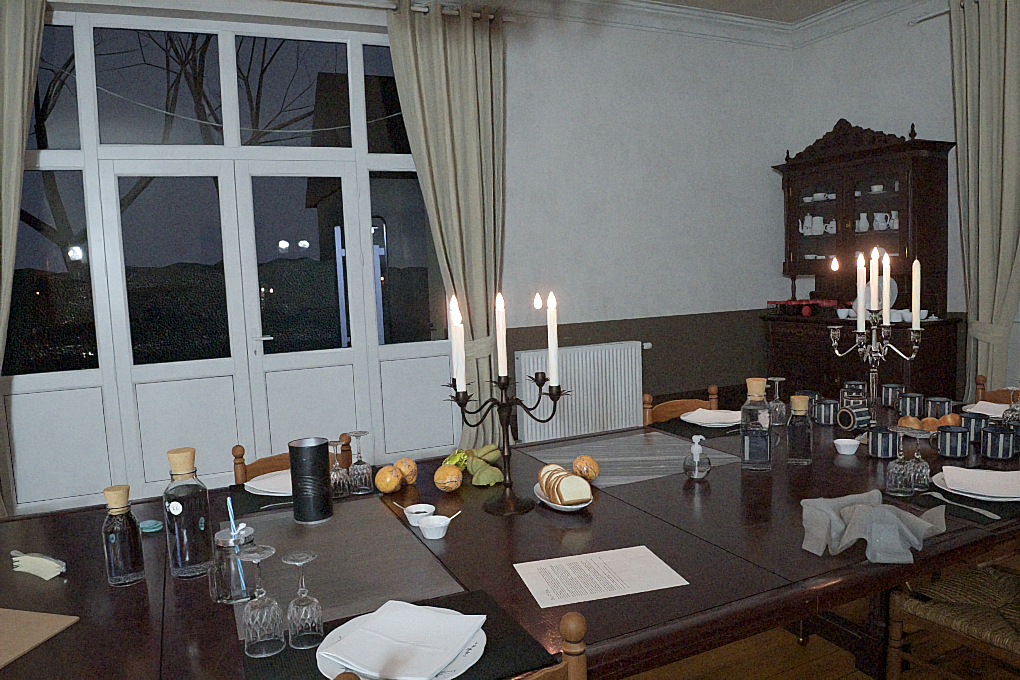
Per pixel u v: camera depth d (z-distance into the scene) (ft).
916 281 7.213
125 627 4.157
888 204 17.845
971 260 15.413
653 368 19.101
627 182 18.348
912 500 5.752
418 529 5.690
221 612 4.337
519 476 7.060
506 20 16.242
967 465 6.639
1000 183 15.083
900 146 15.960
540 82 17.141
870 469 6.702
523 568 4.849
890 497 5.882
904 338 15.891
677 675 7.801
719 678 7.692
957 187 16.234
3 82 12.547
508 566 4.896
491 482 6.786
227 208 14.864
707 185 19.406
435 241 15.892
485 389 16.330
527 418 17.137
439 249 15.747
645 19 18.051
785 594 4.263
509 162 16.964
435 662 3.544
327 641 3.786
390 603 4.151
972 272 15.438
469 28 15.592
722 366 20.073
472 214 16.019
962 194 15.516
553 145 17.406
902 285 17.653
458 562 5.000
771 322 19.679
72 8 13.301
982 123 14.862
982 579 6.415
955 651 6.665
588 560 4.934
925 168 15.994
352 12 15.201
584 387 17.719
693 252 19.369
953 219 16.398
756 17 19.018
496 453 7.455
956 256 16.412
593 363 17.750
